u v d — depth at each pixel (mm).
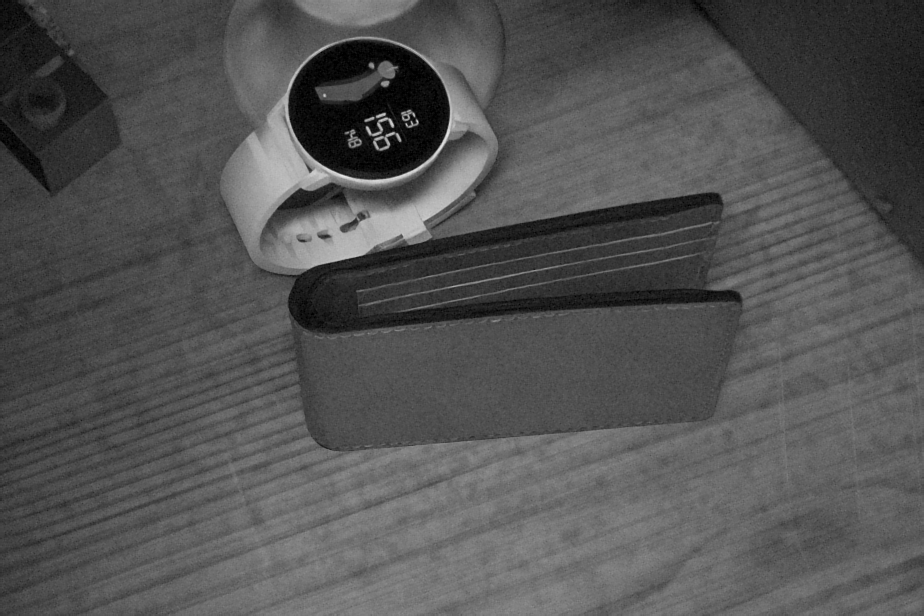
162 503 665
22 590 658
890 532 654
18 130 674
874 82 630
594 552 655
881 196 665
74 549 662
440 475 665
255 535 661
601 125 700
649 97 703
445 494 663
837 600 648
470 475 664
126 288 688
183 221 695
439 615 651
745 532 655
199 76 711
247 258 690
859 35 622
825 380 670
